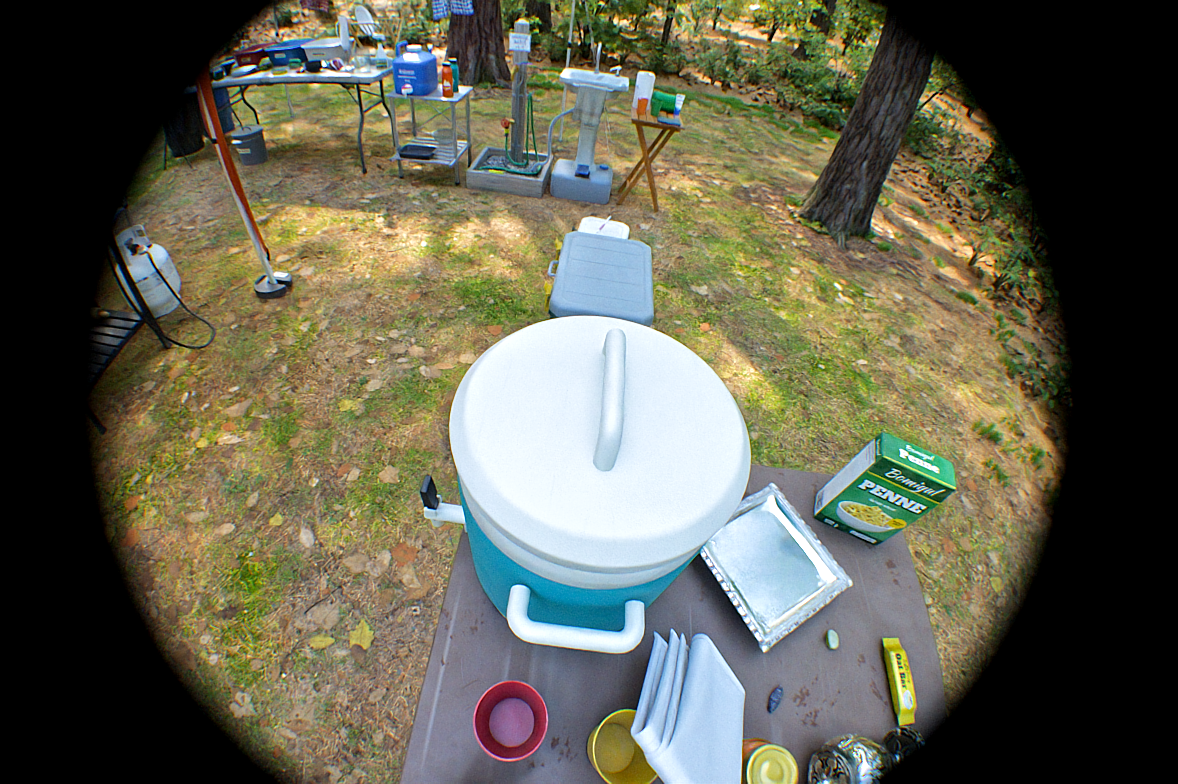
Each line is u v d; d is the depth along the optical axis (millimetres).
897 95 2652
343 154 3434
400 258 2494
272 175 3091
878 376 2310
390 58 3032
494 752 384
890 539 683
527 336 412
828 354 2380
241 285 2189
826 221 3485
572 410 356
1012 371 2517
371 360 1945
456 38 4938
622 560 294
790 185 4131
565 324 430
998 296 3244
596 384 378
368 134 3790
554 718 477
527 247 2724
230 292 2143
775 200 3788
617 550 292
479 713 410
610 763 448
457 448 336
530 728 464
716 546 614
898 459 556
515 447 325
